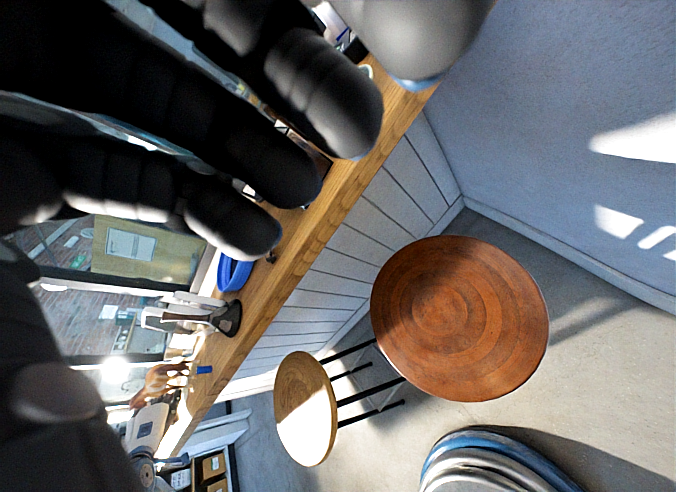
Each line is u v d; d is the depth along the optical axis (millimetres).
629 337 477
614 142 239
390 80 204
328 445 444
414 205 789
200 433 1734
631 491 424
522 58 238
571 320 590
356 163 216
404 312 400
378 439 997
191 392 524
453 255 353
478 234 901
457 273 342
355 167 219
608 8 156
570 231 514
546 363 612
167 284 584
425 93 195
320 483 1178
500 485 456
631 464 430
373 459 982
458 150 596
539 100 274
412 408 920
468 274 327
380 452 967
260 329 341
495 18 216
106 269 1538
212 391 418
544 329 233
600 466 458
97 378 2213
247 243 53
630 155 237
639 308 475
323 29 345
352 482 1024
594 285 563
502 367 258
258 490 1631
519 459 517
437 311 352
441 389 309
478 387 273
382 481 910
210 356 454
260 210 57
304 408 542
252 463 1811
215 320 342
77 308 2647
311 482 1232
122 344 2568
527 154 400
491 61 275
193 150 51
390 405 870
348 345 1327
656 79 171
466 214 963
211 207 52
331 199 234
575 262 607
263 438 1779
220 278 454
